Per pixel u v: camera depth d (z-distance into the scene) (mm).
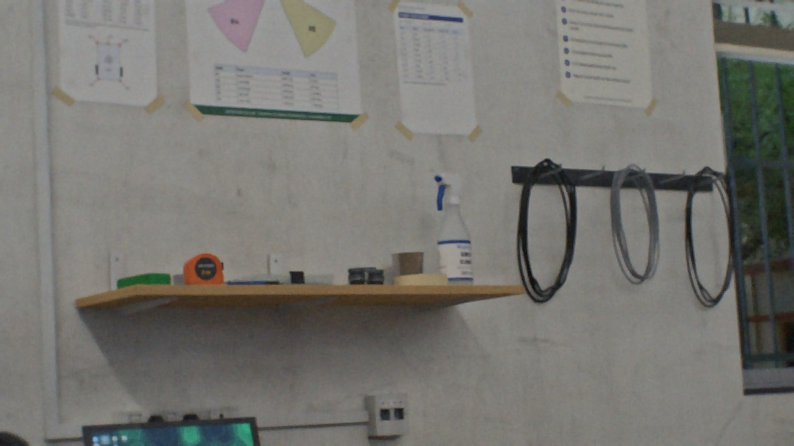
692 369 4259
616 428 4089
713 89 4433
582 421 4030
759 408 4378
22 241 3277
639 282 4137
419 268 3687
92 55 3413
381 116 3807
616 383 4107
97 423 3303
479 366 3875
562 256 4061
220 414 3442
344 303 3606
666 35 4359
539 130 4070
